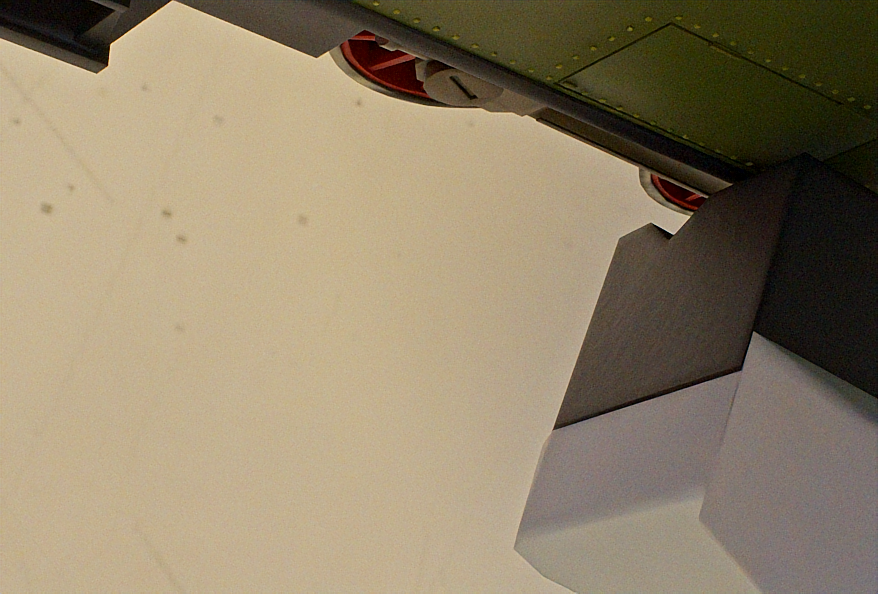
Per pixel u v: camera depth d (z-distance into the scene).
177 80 0.190
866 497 0.060
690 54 0.073
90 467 0.178
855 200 0.077
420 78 0.087
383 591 0.185
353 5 0.070
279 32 0.072
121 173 0.186
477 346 0.194
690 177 0.095
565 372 0.197
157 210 0.186
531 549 0.084
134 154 0.187
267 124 0.192
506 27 0.071
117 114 0.187
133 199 0.186
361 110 0.196
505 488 0.192
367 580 0.185
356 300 0.191
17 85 0.184
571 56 0.073
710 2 0.069
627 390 0.080
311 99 0.195
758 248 0.076
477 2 0.070
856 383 0.075
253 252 0.189
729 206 0.080
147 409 0.181
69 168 0.184
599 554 0.082
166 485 0.180
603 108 0.077
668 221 0.206
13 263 0.180
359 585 0.184
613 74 0.074
